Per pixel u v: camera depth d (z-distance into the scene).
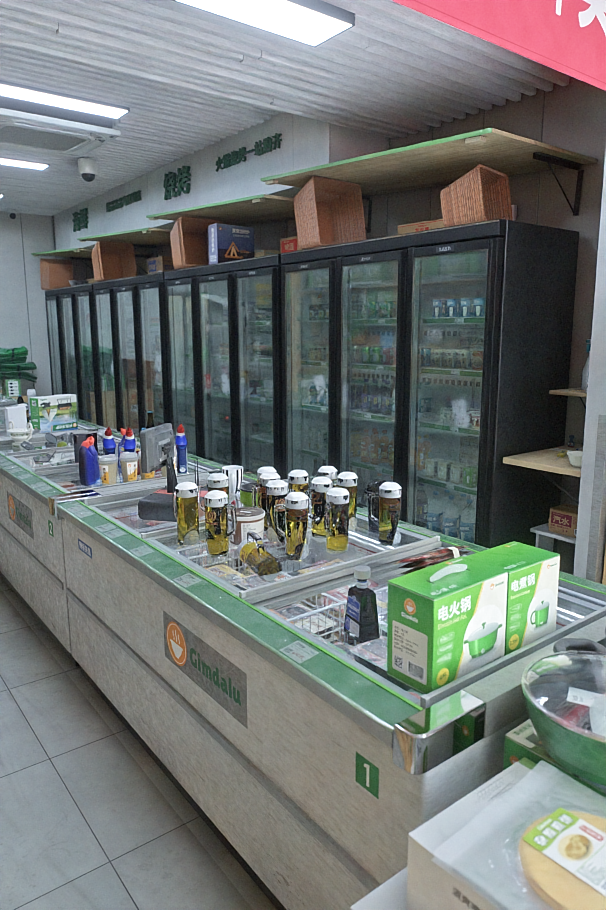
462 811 1.092
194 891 1.849
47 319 8.802
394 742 1.222
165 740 2.200
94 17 2.768
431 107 3.882
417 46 3.098
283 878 1.671
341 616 2.183
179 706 2.075
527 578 1.521
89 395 8.111
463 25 1.744
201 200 5.680
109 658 2.566
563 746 1.120
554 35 1.982
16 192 7.238
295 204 4.271
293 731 1.554
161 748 2.237
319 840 1.503
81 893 1.843
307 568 2.570
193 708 1.984
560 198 3.652
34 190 7.101
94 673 2.742
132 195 6.726
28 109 4.461
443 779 1.247
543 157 3.338
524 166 3.619
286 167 4.687
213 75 3.362
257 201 4.429
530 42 1.920
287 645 1.546
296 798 1.577
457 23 1.730
